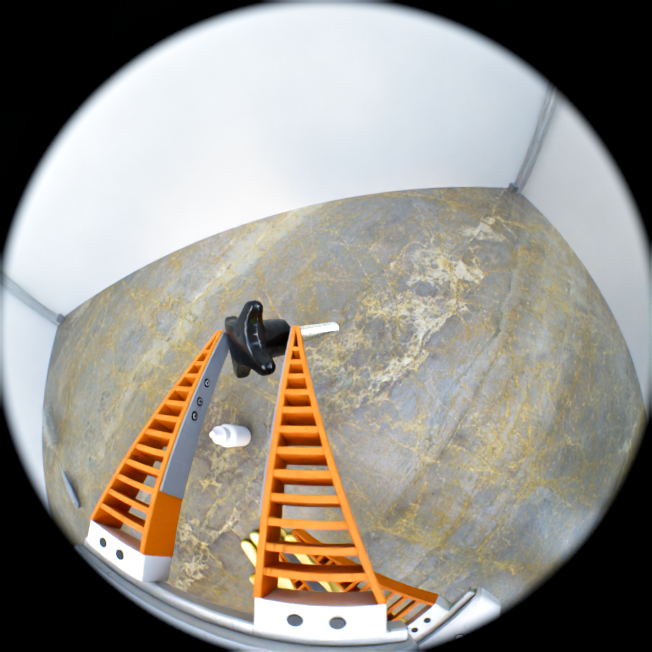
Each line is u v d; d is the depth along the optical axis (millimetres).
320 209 542
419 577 197
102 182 283
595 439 224
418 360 353
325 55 222
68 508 224
